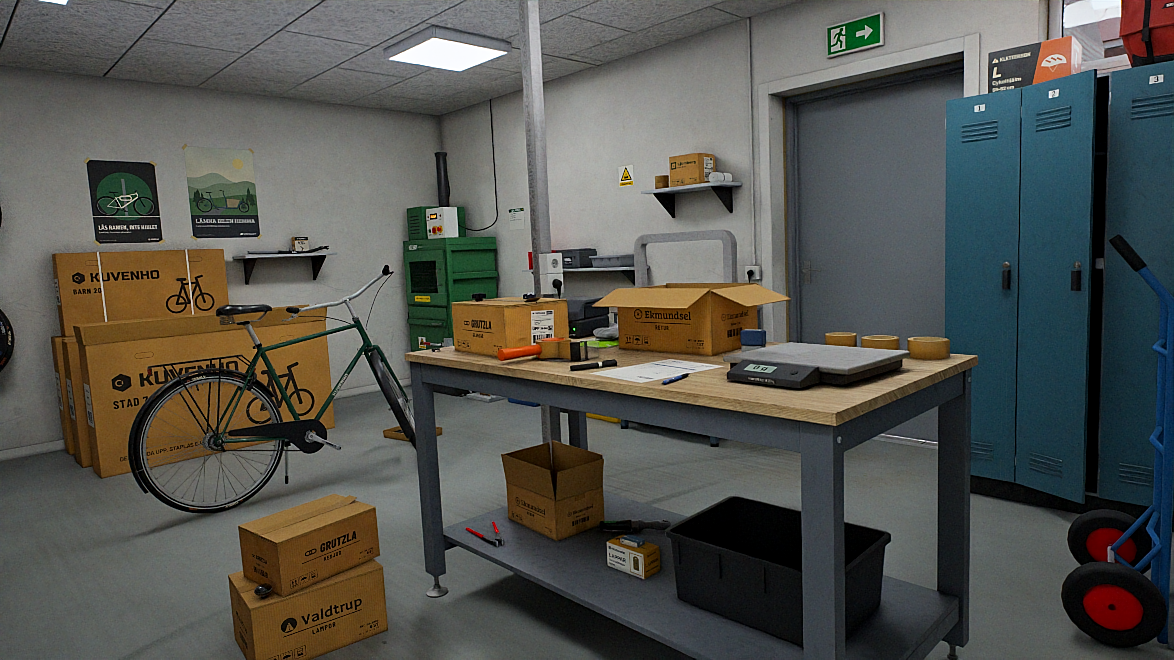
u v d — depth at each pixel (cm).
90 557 302.2
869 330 429.4
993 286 308.1
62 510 364.7
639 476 375.2
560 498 241.6
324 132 612.2
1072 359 281.6
